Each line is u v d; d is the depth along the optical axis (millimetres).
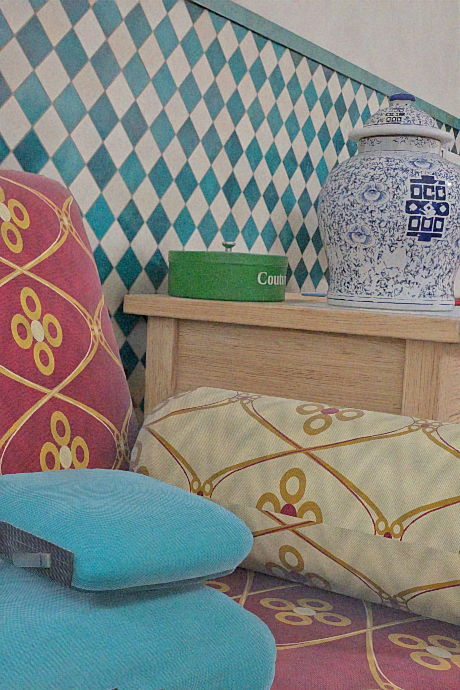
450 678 733
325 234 1255
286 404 938
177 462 925
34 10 1142
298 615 834
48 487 579
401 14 2162
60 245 989
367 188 1186
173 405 976
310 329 1166
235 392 986
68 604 512
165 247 1427
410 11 2208
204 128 1491
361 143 1258
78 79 1222
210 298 1273
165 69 1386
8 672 452
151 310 1296
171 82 1402
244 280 1271
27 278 923
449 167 1205
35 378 891
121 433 992
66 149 1215
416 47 2263
